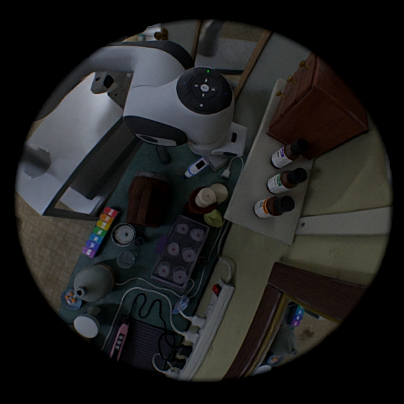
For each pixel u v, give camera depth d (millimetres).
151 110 218
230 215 261
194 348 366
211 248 612
